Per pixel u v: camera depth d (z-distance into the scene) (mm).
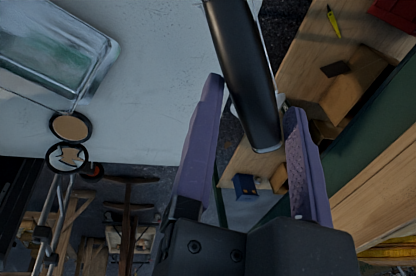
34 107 337
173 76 335
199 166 104
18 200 555
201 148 111
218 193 1466
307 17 745
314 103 1051
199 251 73
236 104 146
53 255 990
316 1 705
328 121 1152
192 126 119
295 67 894
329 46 836
